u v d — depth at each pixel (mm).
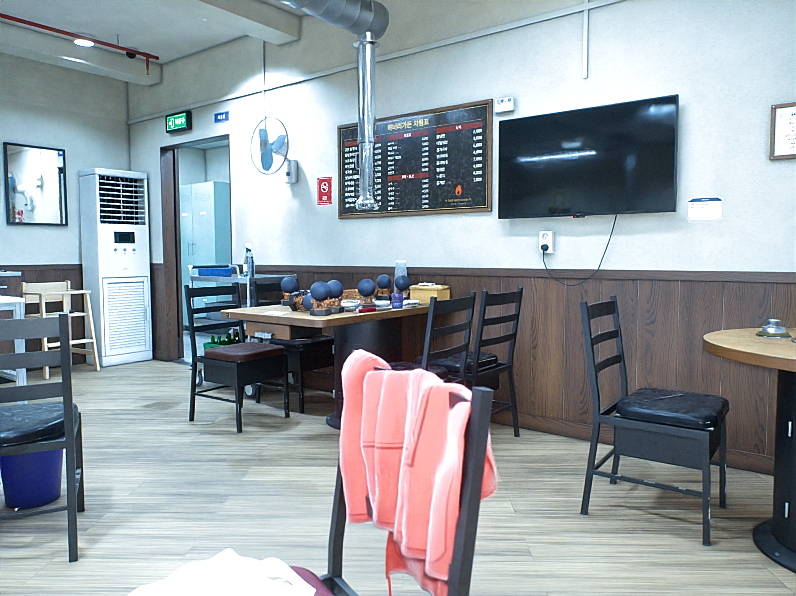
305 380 4699
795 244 2725
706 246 2945
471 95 3684
